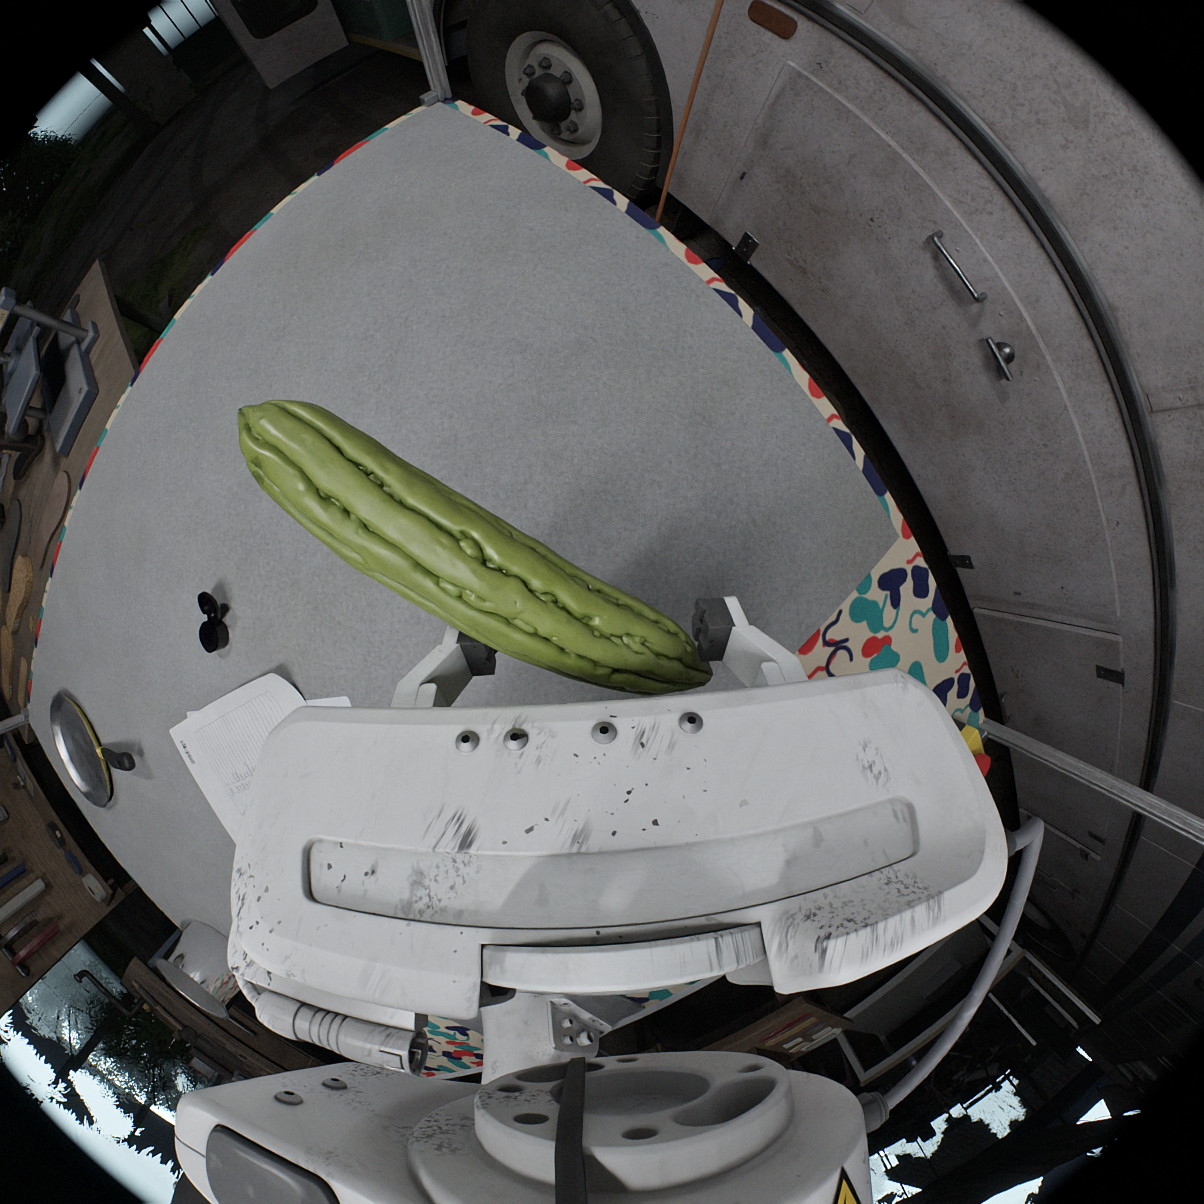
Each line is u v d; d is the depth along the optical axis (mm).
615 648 117
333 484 85
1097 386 251
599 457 338
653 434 338
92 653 313
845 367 713
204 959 326
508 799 80
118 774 341
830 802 74
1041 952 1172
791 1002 670
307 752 86
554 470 337
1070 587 481
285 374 300
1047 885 895
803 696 95
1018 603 673
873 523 363
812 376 1151
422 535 93
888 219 357
